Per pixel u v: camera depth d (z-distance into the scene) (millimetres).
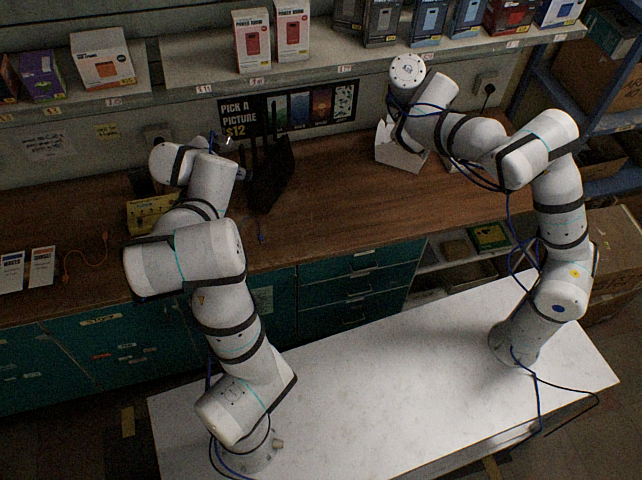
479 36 1547
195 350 2013
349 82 1828
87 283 1591
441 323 1605
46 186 1809
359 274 1878
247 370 978
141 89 1342
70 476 1976
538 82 1980
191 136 1831
